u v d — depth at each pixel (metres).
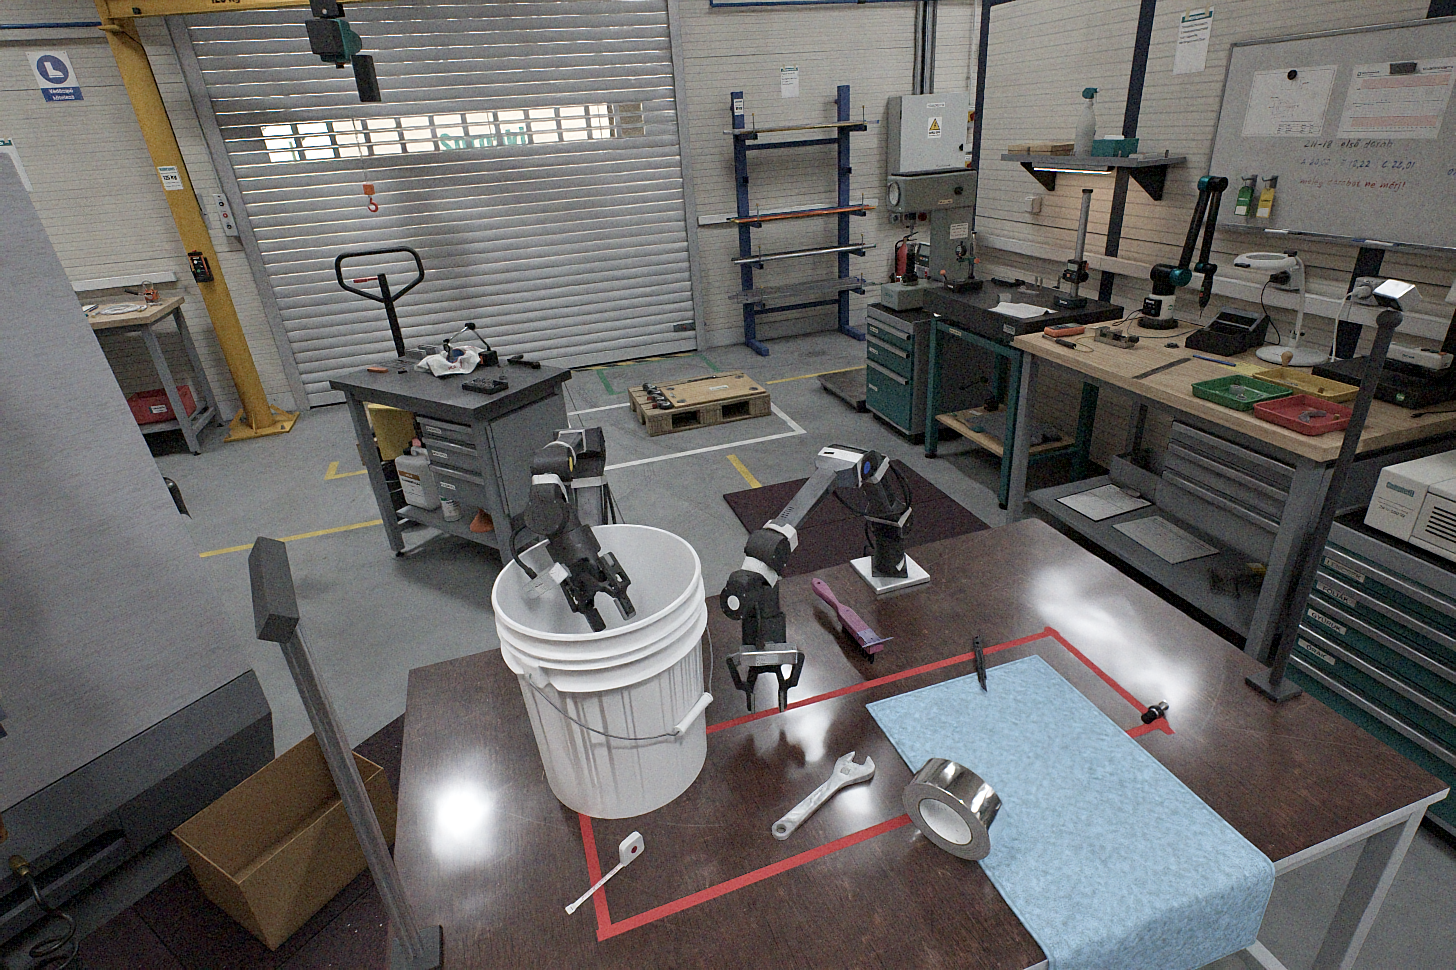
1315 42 2.479
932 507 3.587
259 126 4.833
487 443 2.826
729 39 5.526
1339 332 2.591
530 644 1.021
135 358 5.166
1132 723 1.263
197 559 1.877
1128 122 3.242
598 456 1.461
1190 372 2.511
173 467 4.720
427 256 5.428
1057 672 1.386
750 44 5.583
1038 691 1.339
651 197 5.744
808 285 6.169
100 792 1.766
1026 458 3.196
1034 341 2.941
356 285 5.361
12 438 1.571
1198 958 1.040
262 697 2.048
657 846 1.106
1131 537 2.884
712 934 0.982
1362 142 2.405
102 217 4.808
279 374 5.481
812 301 6.548
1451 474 1.789
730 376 5.131
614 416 5.046
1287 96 2.594
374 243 5.295
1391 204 2.362
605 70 5.311
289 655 0.752
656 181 5.716
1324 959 1.317
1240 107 2.757
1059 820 1.098
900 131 5.981
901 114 5.920
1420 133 2.255
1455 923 1.710
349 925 1.854
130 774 1.812
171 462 4.799
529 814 1.173
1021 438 3.147
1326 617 2.021
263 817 2.042
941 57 6.058
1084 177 3.532
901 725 1.286
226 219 4.940
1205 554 2.746
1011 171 3.997
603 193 5.627
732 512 3.712
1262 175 2.728
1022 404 3.099
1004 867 1.037
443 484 3.107
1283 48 2.577
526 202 5.491
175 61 4.619
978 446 4.236
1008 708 1.306
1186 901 0.978
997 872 1.030
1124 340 2.804
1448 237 2.239
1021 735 1.249
